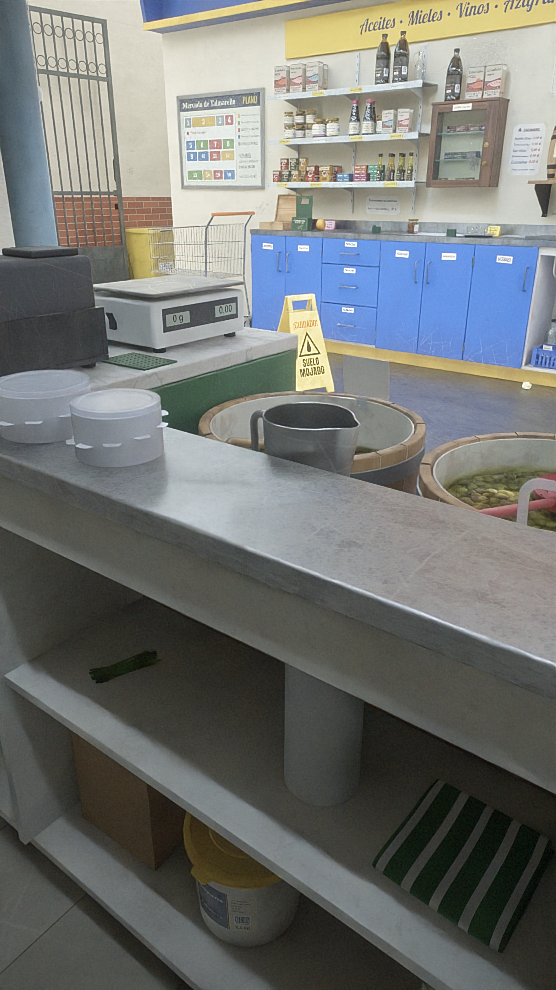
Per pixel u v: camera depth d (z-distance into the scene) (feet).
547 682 1.556
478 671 1.725
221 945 3.553
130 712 3.394
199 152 20.357
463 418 12.957
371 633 1.903
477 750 1.806
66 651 3.842
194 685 3.577
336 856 2.670
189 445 2.845
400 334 16.581
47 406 2.816
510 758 1.750
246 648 3.864
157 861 3.925
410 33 15.737
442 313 15.774
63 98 23.819
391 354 17.155
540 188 14.653
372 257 16.399
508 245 14.435
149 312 4.289
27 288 3.611
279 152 18.788
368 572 1.900
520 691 1.669
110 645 3.891
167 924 3.652
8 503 2.929
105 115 25.235
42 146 7.608
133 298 4.446
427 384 15.227
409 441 3.772
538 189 14.578
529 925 2.433
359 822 2.811
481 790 2.963
